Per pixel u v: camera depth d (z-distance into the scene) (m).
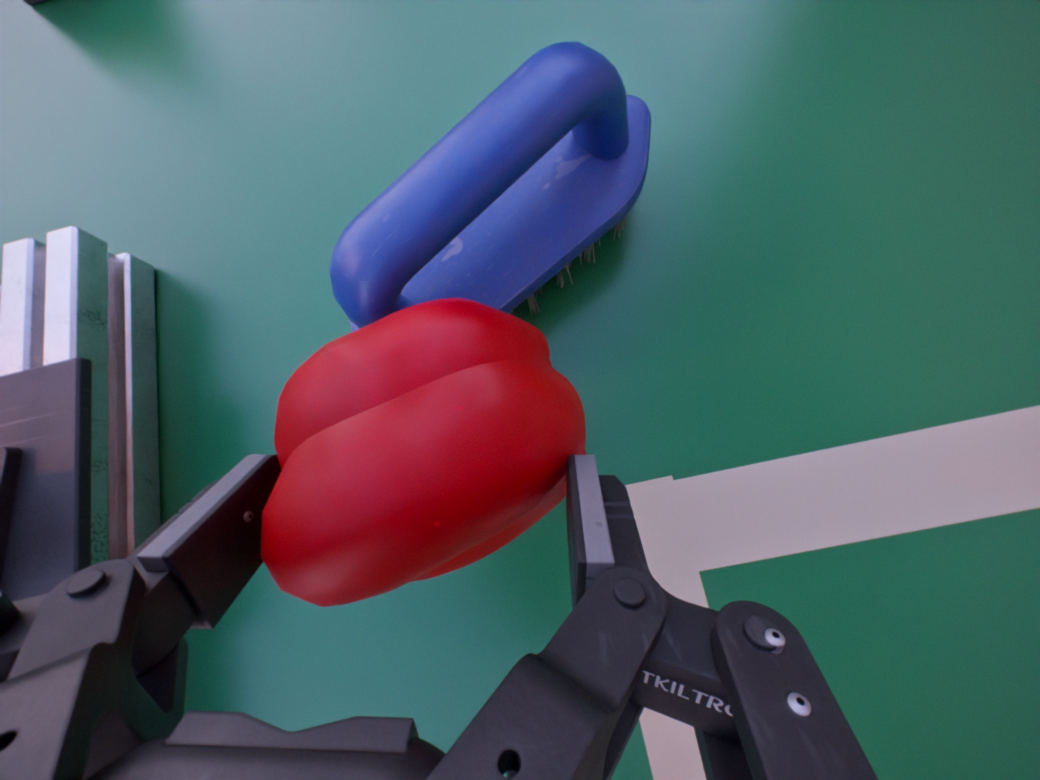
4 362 0.189
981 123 0.197
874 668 0.165
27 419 0.175
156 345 0.228
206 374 0.222
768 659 0.057
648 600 0.066
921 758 0.158
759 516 0.179
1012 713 0.157
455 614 0.186
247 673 0.192
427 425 0.089
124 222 0.245
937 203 0.193
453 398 0.092
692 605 0.070
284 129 0.243
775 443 0.183
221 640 0.196
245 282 0.229
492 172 0.129
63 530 0.164
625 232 0.208
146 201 0.246
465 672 0.182
